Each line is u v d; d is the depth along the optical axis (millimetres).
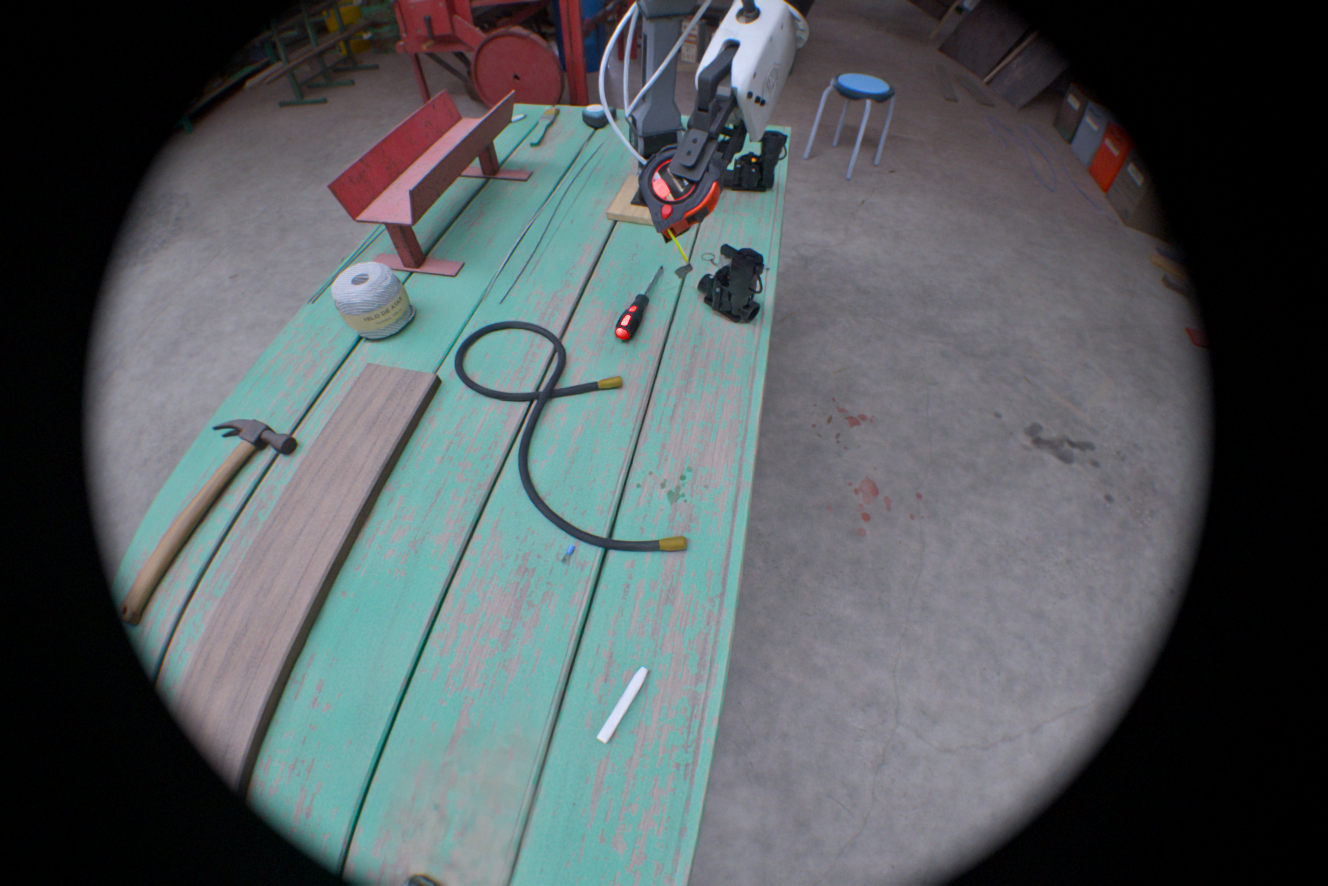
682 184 423
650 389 697
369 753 433
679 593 531
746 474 616
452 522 578
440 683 475
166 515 573
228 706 426
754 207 963
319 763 424
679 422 662
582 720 458
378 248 893
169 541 529
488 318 778
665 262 859
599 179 1024
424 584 534
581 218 938
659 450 636
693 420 663
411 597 525
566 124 1189
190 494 592
